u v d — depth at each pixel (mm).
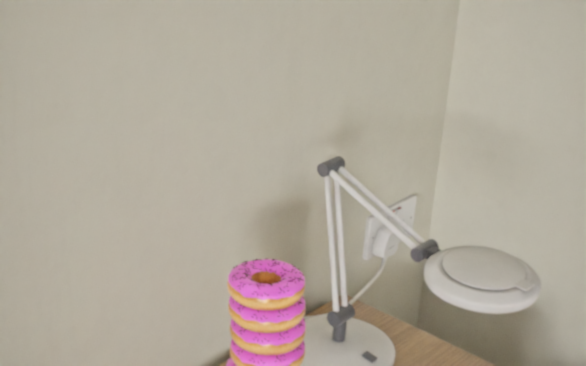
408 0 1871
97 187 1442
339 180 1662
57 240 1417
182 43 1479
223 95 1579
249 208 1713
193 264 1650
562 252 2012
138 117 1460
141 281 1570
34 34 1281
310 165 1803
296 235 1837
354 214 1957
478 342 2195
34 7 1269
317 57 1723
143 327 1606
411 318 2258
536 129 1976
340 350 1751
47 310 1443
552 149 1966
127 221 1508
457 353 1819
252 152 1673
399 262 2142
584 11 1852
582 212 1962
